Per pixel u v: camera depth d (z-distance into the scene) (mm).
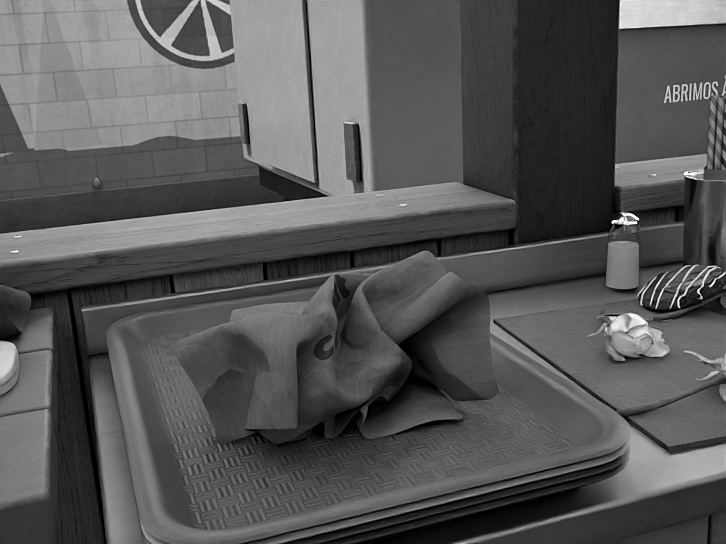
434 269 643
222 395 576
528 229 984
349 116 3134
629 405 641
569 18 937
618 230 912
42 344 711
